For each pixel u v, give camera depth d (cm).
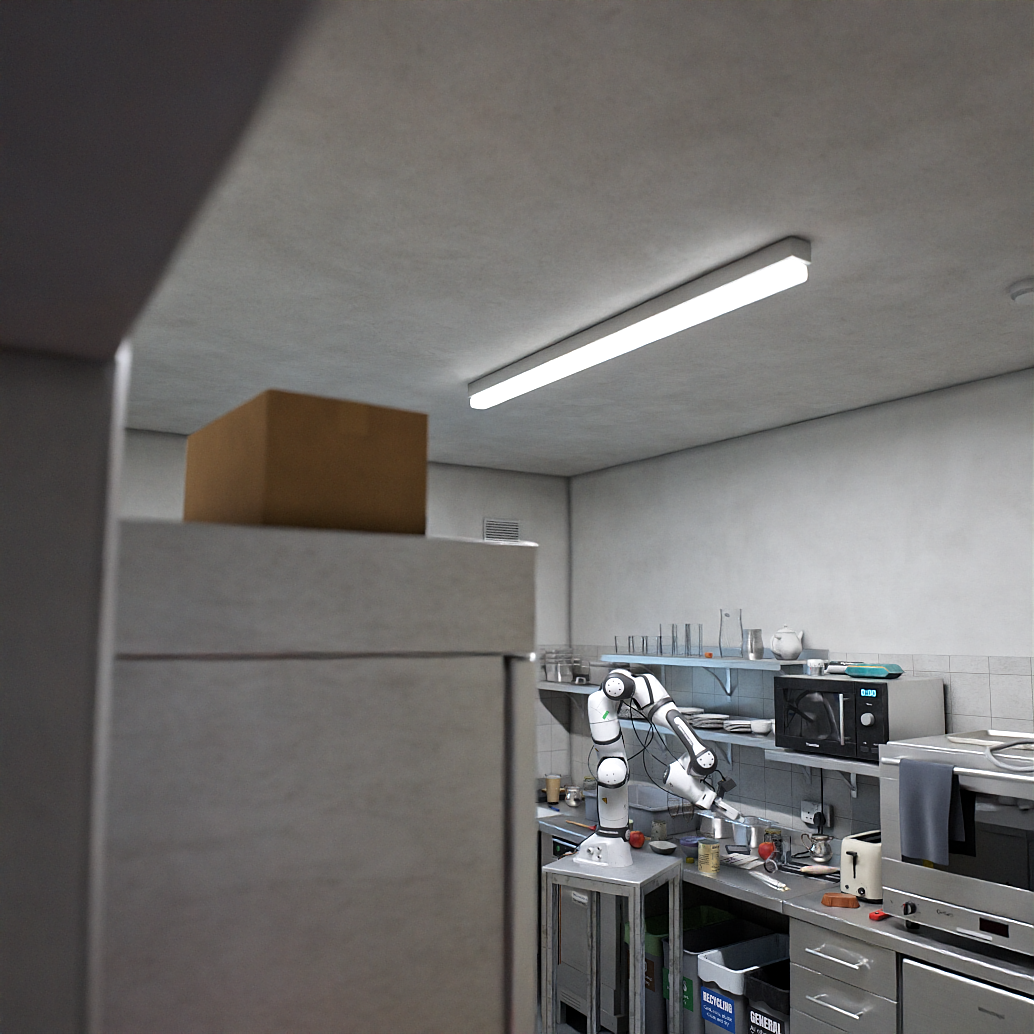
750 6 122.6
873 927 261.4
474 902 126.4
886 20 124.5
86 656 73.8
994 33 126.2
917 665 325.5
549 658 489.3
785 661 347.4
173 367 302.0
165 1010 103.0
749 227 193.8
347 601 121.1
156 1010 102.5
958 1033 233.9
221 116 39.2
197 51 34.5
